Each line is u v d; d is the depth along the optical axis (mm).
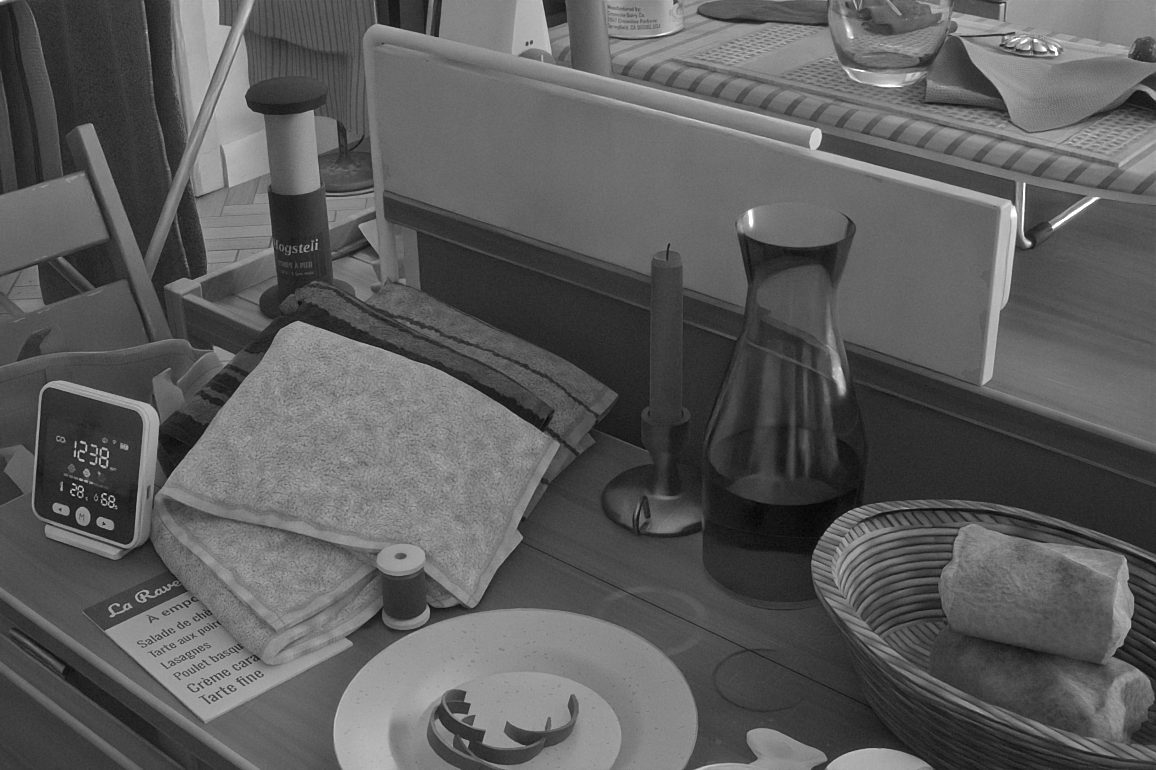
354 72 2088
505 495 984
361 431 968
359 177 3595
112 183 1537
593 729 838
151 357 1389
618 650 880
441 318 1125
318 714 859
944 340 948
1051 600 785
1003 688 807
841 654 899
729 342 1072
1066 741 719
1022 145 1057
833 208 965
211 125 3523
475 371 1036
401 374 994
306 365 995
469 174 1167
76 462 995
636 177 1061
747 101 1175
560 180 1108
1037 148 1052
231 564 932
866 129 1116
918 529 897
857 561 881
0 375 1319
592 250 1114
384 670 866
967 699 746
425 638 890
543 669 881
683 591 955
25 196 1490
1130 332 1006
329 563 936
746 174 999
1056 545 821
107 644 914
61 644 924
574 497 1049
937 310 943
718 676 883
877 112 1117
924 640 898
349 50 2046
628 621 930
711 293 1056
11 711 951
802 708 858
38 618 937
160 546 975
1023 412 928
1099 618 777
